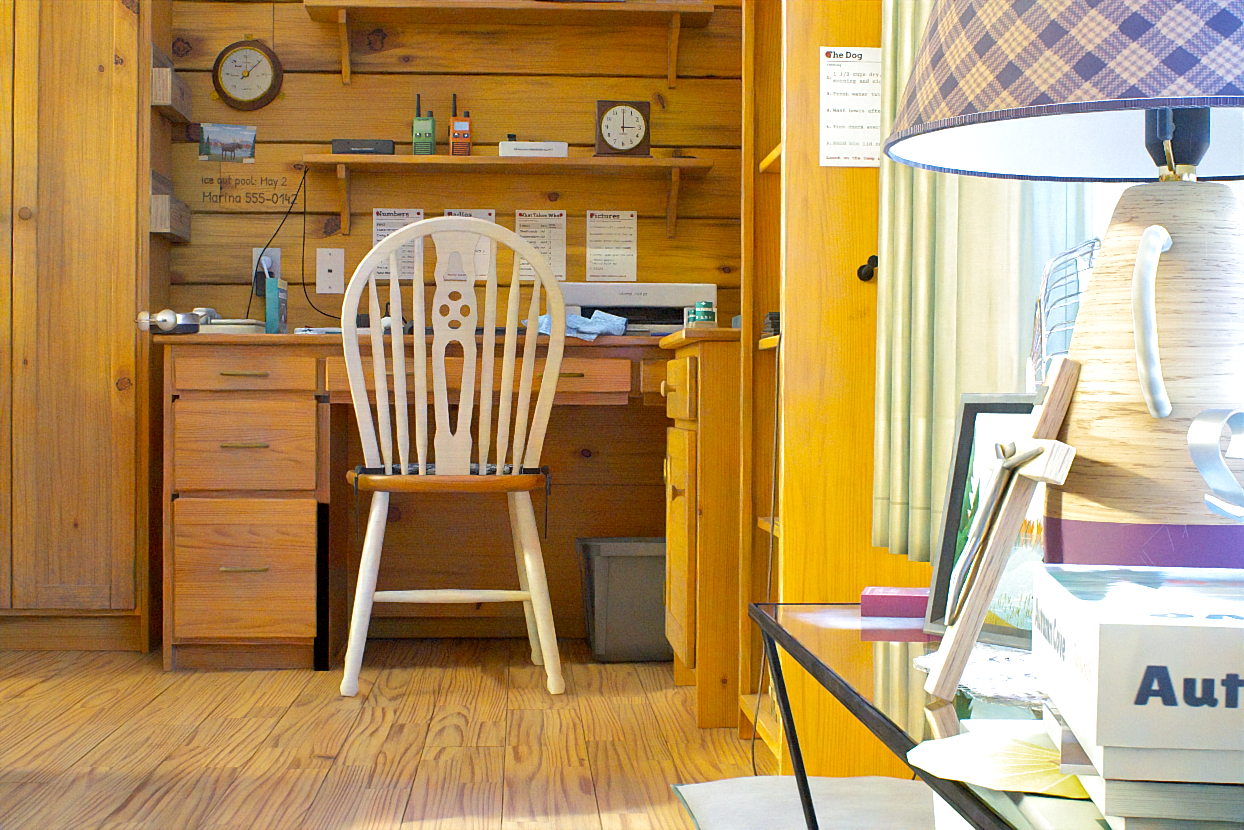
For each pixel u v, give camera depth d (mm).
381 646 4776
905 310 2620
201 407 4290
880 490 2755
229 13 4883
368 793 2981
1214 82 976
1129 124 1299
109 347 4580
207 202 4885
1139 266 1059
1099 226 2560
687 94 4952
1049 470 1070
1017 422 1394
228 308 4890
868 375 2932
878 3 2928
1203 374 1077
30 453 4565
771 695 3208
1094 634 685
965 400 1436
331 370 4305
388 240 3938
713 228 4958
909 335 2621
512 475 4057
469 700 3921
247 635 4300
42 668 4329
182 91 4734
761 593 3481
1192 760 672
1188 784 690
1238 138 1281
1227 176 1293
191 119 4881
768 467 3480
